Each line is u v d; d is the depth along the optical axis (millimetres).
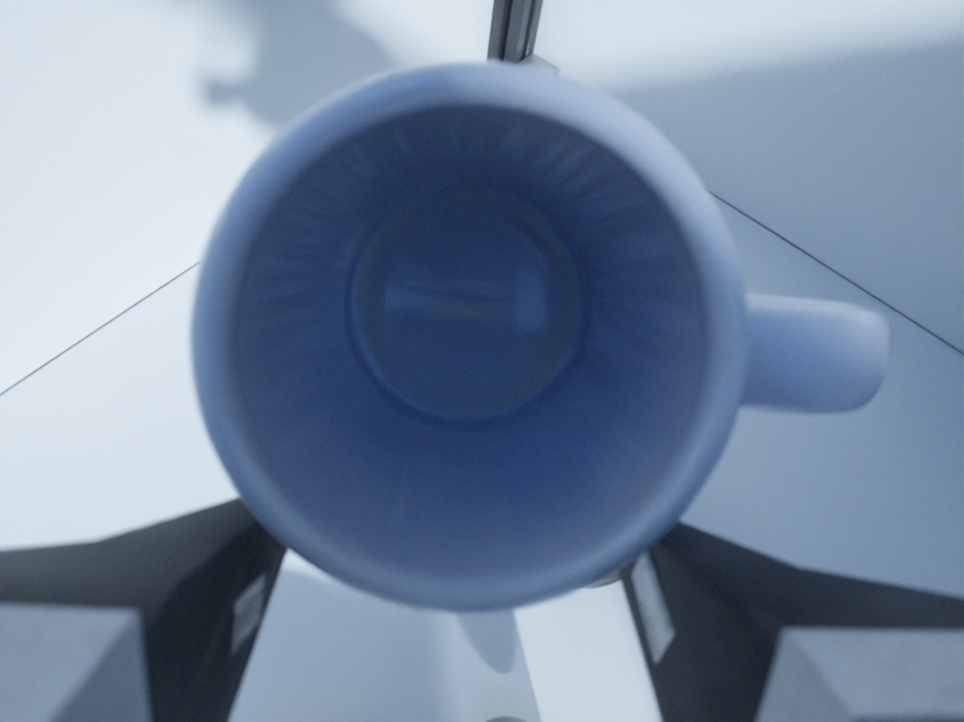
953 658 56
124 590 58
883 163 477
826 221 544
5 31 276
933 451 481
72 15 294
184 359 435
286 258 98
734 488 441
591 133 77
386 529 100
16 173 321
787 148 522
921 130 443
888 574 422
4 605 54
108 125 346
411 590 87
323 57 449
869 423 487
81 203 364
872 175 489
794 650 56
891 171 477
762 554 85
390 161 102
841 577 77
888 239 516
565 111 75
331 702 339
